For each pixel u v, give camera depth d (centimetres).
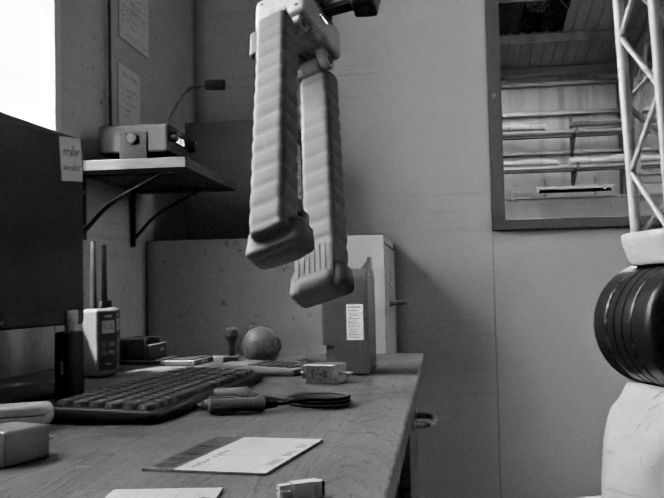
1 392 114.4
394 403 105.0
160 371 155.8
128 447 78.8
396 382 128.5
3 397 108.6
